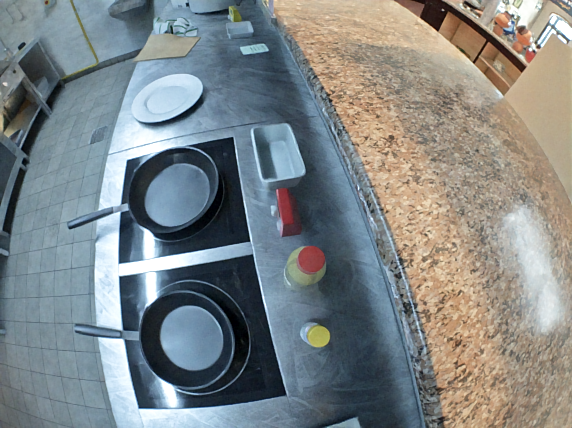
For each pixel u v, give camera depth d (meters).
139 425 0.310
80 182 1.521
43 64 1.730
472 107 0.399
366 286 0.498
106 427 0.788
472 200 0.286
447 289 0.227
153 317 0.409
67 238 1.310
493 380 0.174
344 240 0.542
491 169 0.320
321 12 0.538
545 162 0.367
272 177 0.599
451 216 0.270
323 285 0.494
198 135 0.648
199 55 0.853
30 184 1.461
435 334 0.205
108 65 2.290
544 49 0.442
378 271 0.514
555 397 0.140
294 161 0.597
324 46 0.429
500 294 0.225
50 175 1.523
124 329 0.406
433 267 0.239
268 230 0.539
